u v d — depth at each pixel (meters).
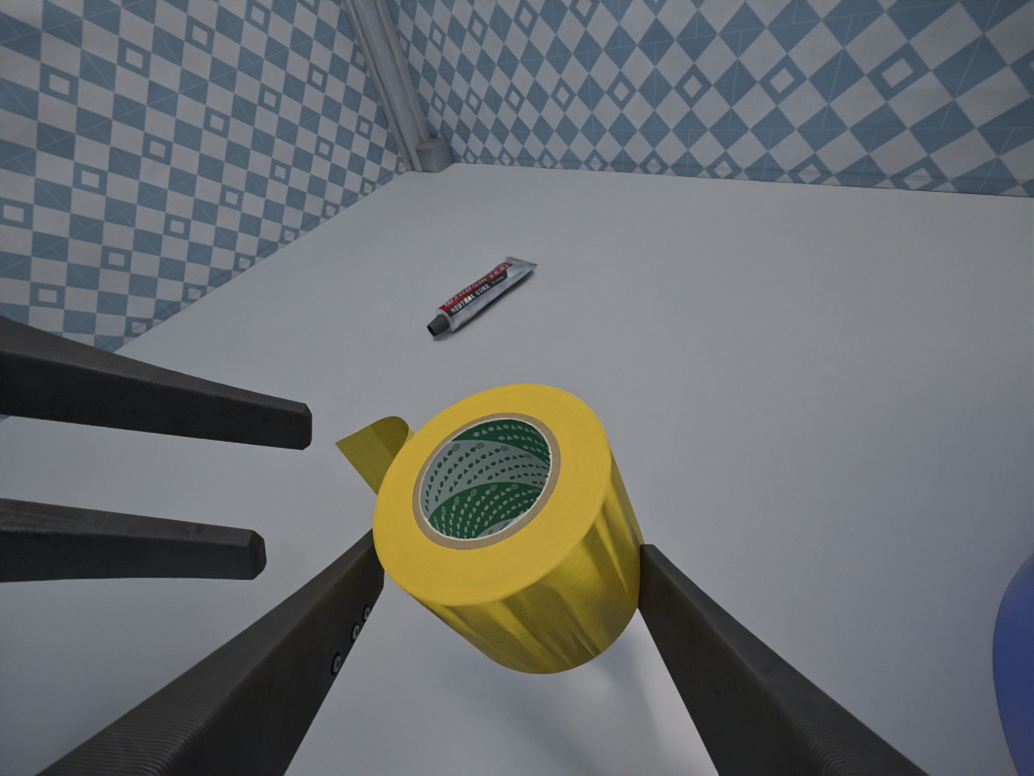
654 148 0.444
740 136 0.386
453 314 0.343
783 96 0.348
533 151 0.547
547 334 0.325
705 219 0.378
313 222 0.613
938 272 0.271
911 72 0.294
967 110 0.289
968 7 0.262
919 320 0.250
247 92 0.505
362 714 0.184
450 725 0.174
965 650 0.151
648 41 0.384
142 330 0.514
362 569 0.088
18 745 0.213
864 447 0.208
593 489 0.081
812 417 0.225
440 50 0.539
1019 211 0.289
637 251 0.371
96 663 0.233
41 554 0.075
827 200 0.352
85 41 0.403
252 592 0.238
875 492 0.193
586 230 0.417
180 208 0.498
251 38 0.490
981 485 0.185
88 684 0.226
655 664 0.171
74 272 0.453
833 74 0.320
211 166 0.505
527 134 0.536
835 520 0.189
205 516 0.286
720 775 0.061
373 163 0.646
